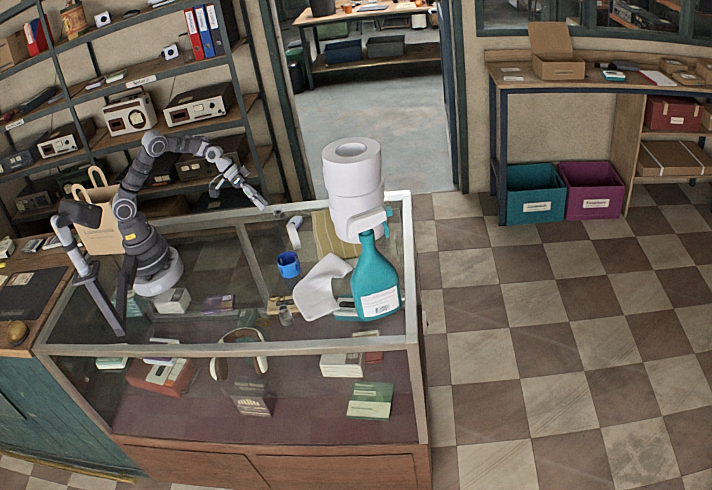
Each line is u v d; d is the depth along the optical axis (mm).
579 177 2946
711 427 1655
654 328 2118
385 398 1471
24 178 2941
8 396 1370
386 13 4379
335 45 5152
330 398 1509
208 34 2105
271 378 1590
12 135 2721
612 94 2640
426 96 4500
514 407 1921
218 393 1556
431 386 2057
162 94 2645
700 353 1954
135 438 1429
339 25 6508
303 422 1447
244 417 1475
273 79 2626
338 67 4885
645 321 2160
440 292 2486
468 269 2594
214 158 1207
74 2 2164
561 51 2330
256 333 1403
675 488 1497
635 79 2256
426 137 3817
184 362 1593
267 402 1436
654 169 2559
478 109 2756
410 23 7037
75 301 1391
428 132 3884
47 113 2254
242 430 1436
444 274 2585
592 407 1858
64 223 768
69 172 2700
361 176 1172
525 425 1848
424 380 1534
